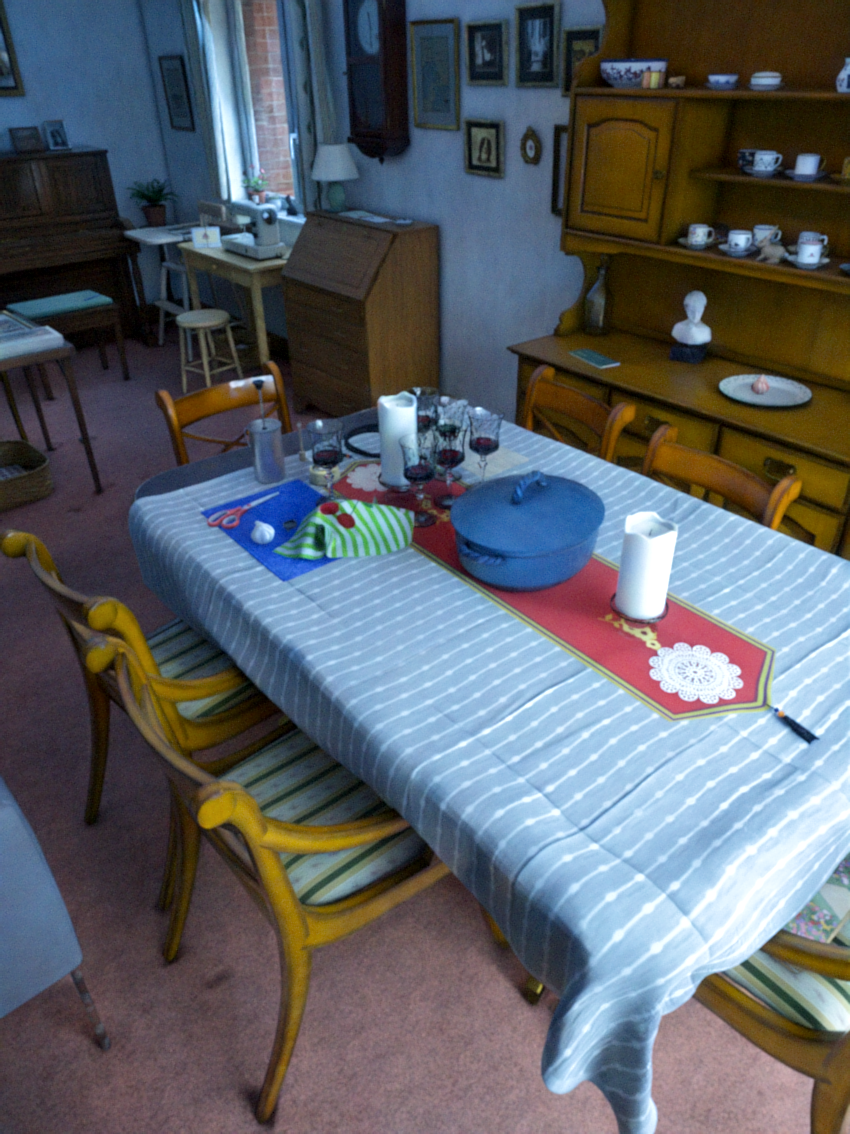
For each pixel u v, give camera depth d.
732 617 1.553
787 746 1.262
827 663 1.432
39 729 2.424
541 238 3.317
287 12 4.303
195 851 1.709
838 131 2.305
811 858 1.134
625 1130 1.147
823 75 2.285
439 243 3.808
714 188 2.612
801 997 1.233
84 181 5.152
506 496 1.646
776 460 2.304
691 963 0.992
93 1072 1.599
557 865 1.068
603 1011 1.051
